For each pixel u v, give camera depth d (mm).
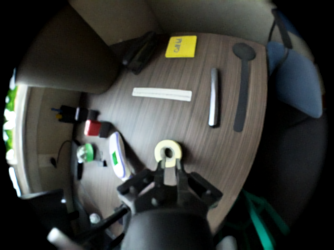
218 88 205
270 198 588
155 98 256
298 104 293
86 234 94
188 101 226
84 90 274
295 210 399
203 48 222
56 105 310
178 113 232
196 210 85
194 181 142
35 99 206
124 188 107
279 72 335
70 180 423
